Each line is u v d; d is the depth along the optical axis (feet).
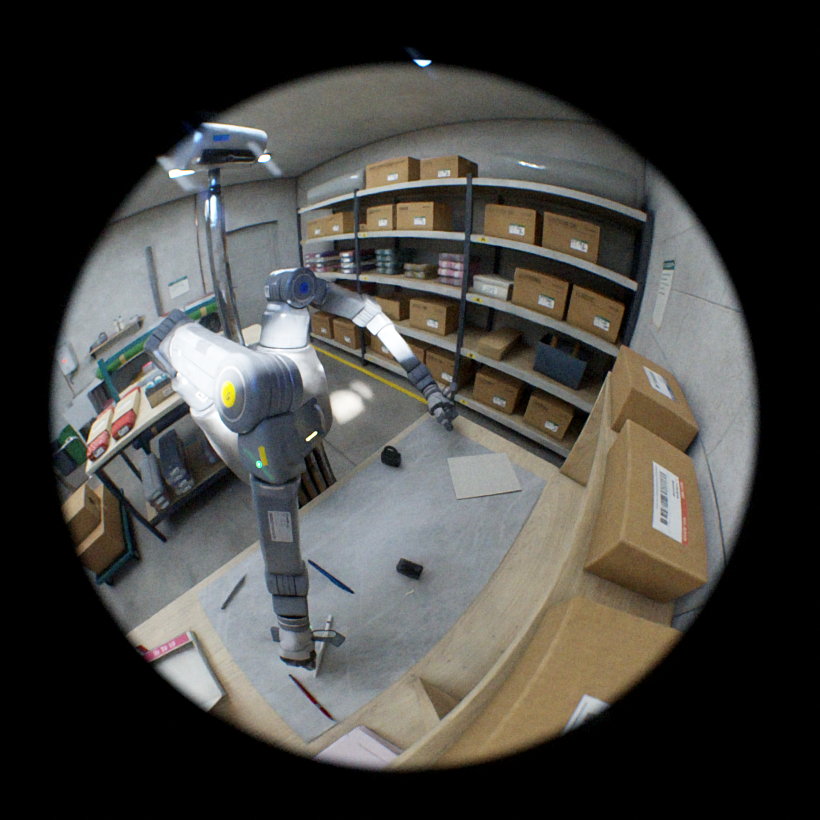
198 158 0.573
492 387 6.878
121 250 4.128
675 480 0.562
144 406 3.360
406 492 2.322
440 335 7.328
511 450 2.711
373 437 7.068
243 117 2.039
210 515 4.815
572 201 3.336
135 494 4.655
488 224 4.650
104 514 2.659
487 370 7.073
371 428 7.337
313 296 2.046
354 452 6.645
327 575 1.658
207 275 8.829
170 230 5.751
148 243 5.148
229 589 1.430
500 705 0.273
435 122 3.982
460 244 6.846
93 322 4.389
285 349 1.979
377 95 2.436
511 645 0.485
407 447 2.749
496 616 1.414
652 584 0.406
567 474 2.374
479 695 0.349
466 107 2.832
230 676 0.813
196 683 0.633
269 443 0.884
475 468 2.503
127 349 3.335
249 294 11.903
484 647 1.225
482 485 2.344
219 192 0.983
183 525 4.410
